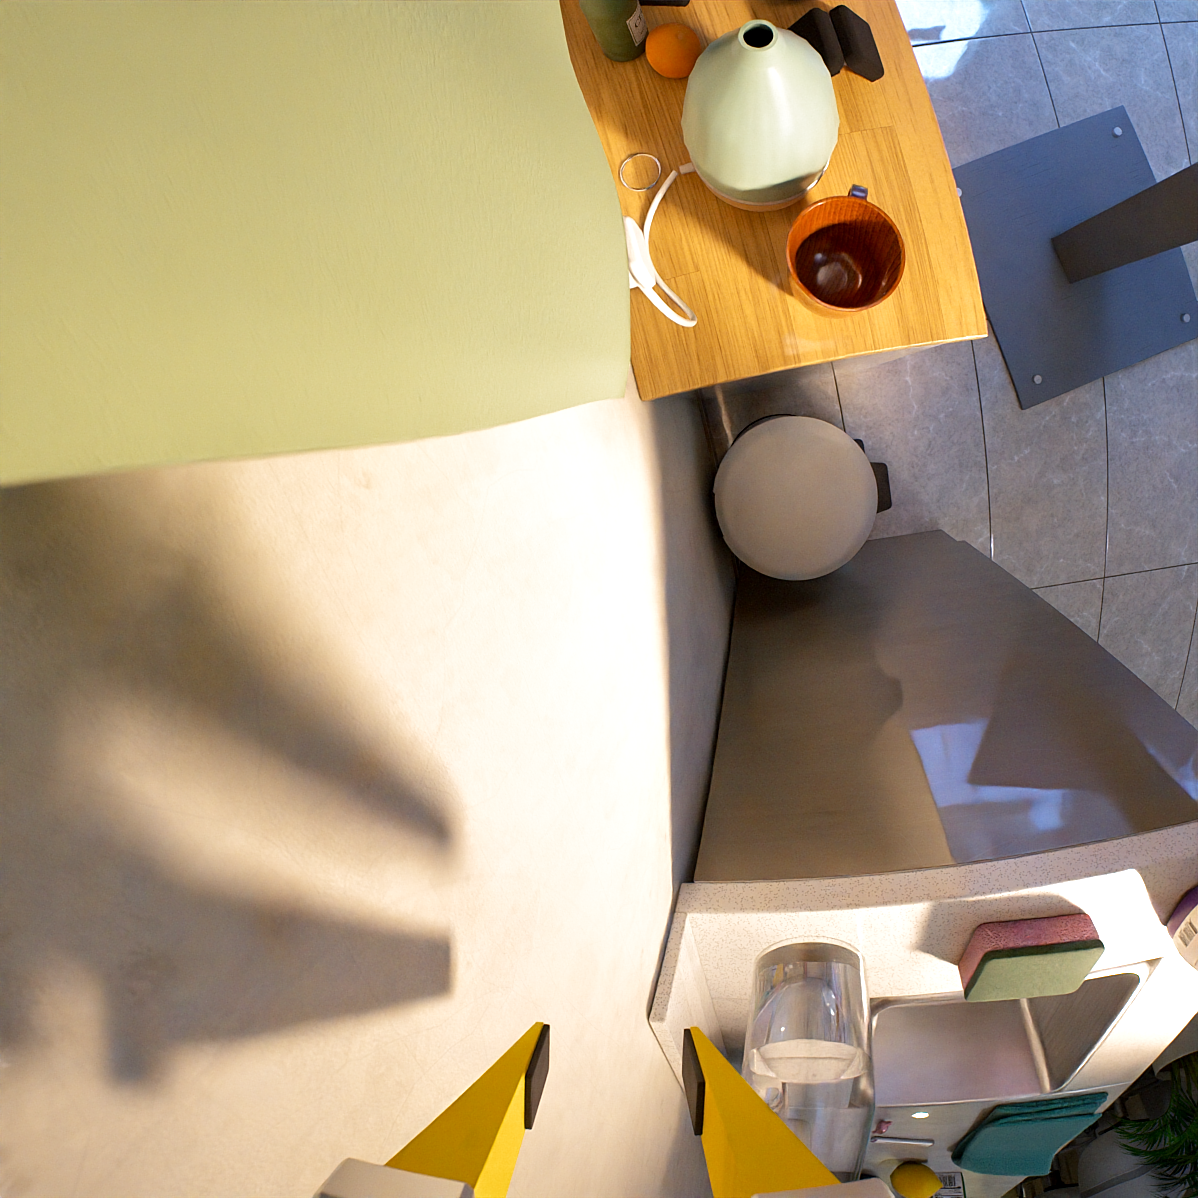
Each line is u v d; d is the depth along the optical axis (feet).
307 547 0.367
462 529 0.578
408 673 0.463
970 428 2.893
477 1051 0.430
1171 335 2.116
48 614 0.184
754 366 1.409
